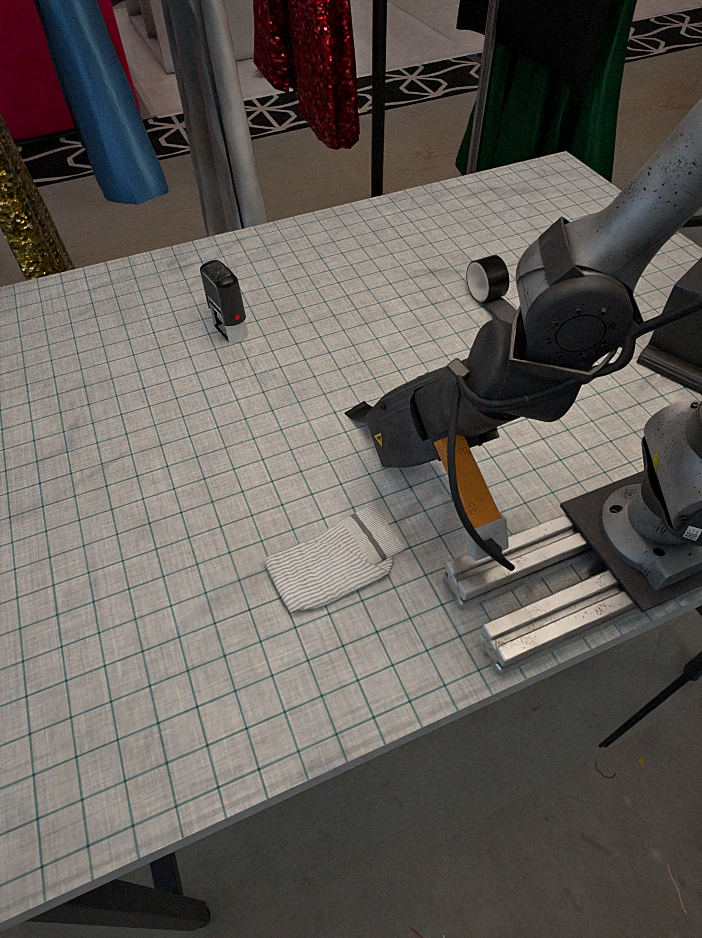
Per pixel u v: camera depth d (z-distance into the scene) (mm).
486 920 1081
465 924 1078
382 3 1299
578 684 1330
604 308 370
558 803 1191
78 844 503
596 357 402
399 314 916
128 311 934
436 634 607
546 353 401
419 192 1134
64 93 1342
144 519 699
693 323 773
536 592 633
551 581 640
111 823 512
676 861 1128
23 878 489
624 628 607
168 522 696
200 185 1556
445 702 567
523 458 742
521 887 1109
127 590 644
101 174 1065
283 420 789
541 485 717
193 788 527
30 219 1127
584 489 712
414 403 618
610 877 1115
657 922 1074
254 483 727
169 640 609
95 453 761
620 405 793
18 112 2813
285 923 1084
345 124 1236
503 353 427
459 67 3453
